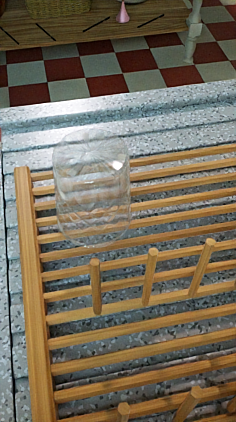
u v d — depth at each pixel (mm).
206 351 379
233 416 312
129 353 342
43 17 2065
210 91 598
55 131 557
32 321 350
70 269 390
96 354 373
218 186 497
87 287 378
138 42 2310
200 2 1936
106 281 422
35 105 578
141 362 373
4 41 1947
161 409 317
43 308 360
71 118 571
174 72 2136
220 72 2136
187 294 374
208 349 380
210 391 323
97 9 2136
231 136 551
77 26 2031
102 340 381
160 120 571
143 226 426
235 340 385
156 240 413
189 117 575
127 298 407
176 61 2197
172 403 318
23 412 343
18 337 387
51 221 426
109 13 2110
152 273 320
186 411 267
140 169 514
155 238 412
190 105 597
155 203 439
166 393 353
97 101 584
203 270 334
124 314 401
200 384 357
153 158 481
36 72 2134
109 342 380
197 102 595
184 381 359
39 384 319
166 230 457
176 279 420
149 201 441
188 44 2110
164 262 432
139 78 2104
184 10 2133
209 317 364
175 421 303
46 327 354
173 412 344
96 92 2034
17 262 436
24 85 2066
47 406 309
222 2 2607
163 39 2330
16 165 518
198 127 568
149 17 2086
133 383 327
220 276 422
